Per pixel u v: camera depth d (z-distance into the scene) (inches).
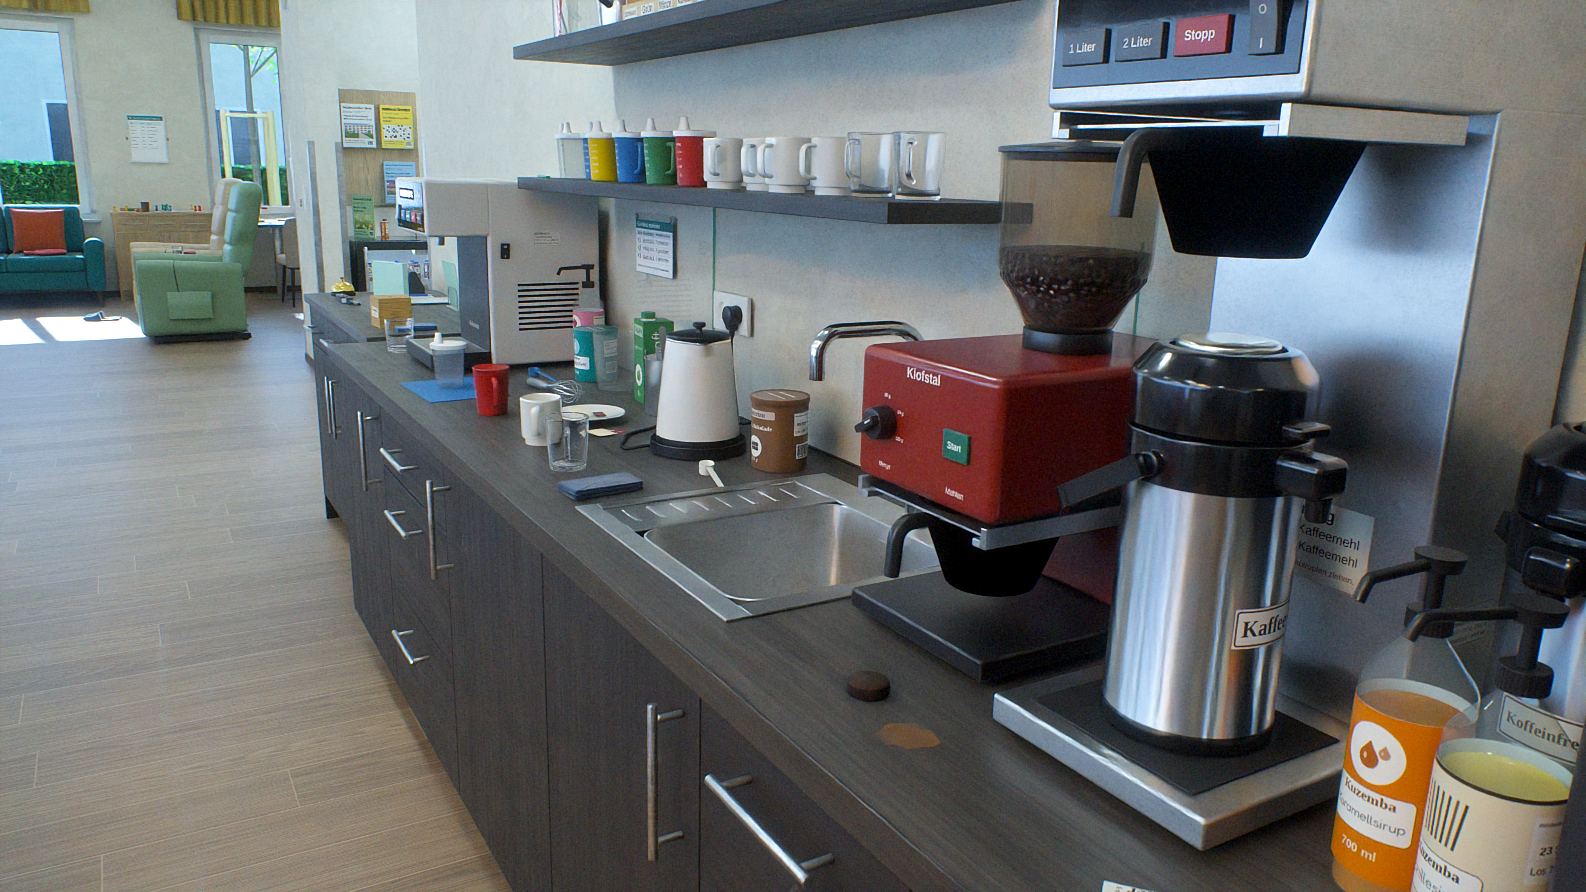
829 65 78.55
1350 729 33.29
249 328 371.62
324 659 129.66
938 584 54.02
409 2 302.96
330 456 169.59
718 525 67.38
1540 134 35.46
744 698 45.10
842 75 77.32
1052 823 36.98
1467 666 40.59
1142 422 37.29
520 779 78.00
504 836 83.48
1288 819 37.55
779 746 42.67
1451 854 28.90
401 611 109.15
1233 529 36.11
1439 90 32.35
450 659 92.92
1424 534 37.56
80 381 280.56
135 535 169.69
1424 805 31.69
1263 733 38.52
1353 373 39.14
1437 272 36.30
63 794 101.29
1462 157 35.27
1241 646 37.09
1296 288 40.70
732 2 69.42
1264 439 35.30
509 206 110.11
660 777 55.54
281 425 240.46
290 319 394.03
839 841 41.09
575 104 120.68
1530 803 27.59
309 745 110.74
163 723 114.27
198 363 308.21
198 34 440.81
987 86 64.92
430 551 87.28
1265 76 30.52
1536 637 27.95
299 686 122.94
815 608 54.46
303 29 271.49
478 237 112.23
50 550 162.48
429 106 173.20
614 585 56.77
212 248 387.00
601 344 107.72
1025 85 62.28
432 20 166.63
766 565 69.60
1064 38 36.35
